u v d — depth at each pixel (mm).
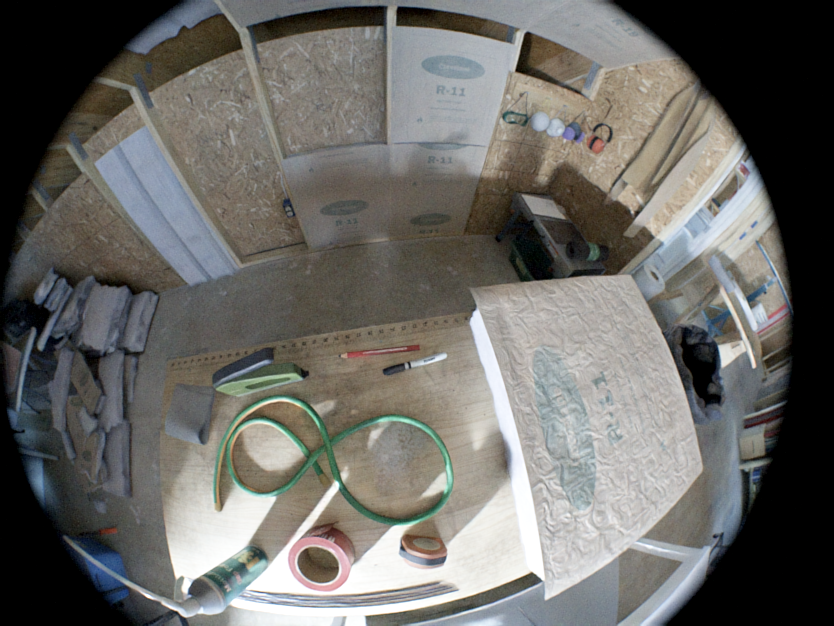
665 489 268
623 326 444
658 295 1427
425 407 455
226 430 404
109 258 999
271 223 1426
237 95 649
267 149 962
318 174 1126
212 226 1203
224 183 1048
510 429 387
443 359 498
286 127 885
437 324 533
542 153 1109
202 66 448
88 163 452
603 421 351
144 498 842
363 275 1579
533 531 294
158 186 819
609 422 348
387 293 1519
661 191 553
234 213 1257
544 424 356
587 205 1113
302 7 336
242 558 259
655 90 358
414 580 305
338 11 502
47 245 543
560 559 245
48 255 599
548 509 288
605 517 269
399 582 303
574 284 488
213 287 1538
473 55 618
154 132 561
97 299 938
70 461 761
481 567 313
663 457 301
